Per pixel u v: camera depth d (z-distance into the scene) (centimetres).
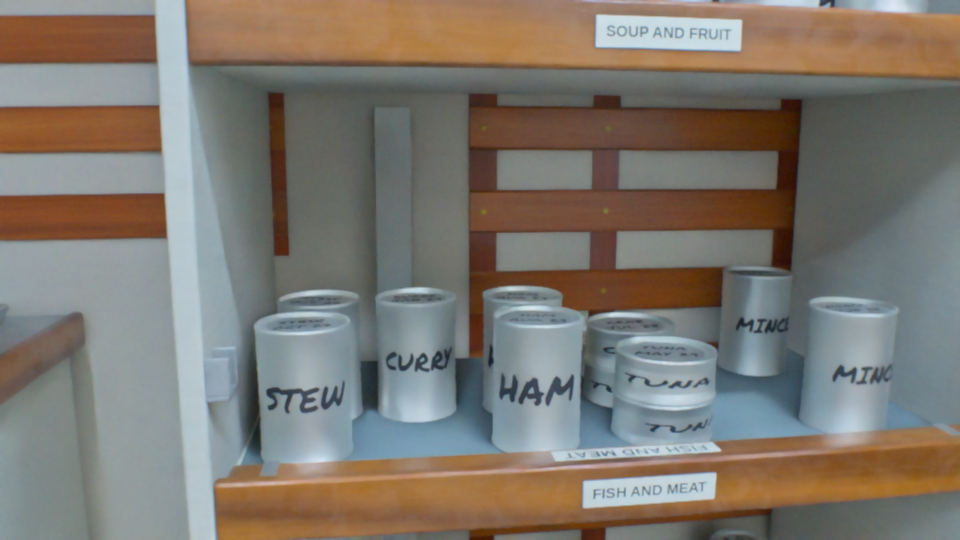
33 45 78.5
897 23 51.3
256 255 71.4
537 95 87.0
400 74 58.5
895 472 57.2
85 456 87.2
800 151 89.1
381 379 69.3
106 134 81.0
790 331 92.2
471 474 52.7
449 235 88.4
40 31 78.3
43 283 83.3
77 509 84.6
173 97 46.1
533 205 88.3
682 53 49.7
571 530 96.8
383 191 81.8
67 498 81.9
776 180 92.5
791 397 74.3
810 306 66.3
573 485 53.8
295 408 57.4
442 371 68.4
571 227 89.4
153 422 87.5
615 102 88.0
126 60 80.1
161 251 84.5
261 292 74.0
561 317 63.1
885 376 63.9
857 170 78.3
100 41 79.3
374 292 88.4
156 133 81.6
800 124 90.9
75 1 79.0
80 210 81.9
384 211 82.2
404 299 70.0
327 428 58.5
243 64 46.5
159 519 89.5
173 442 88.2
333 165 85.4
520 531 95.0
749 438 64.1
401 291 72.9
